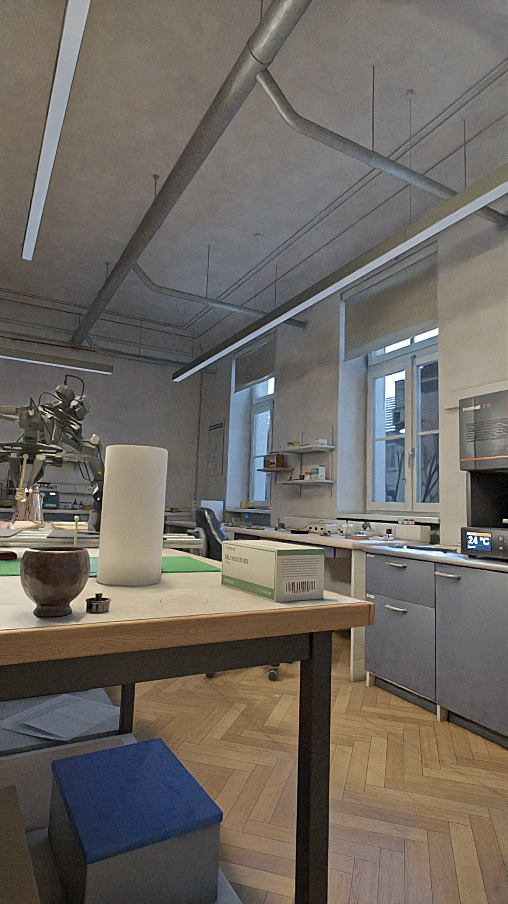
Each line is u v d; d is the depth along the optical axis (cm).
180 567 118.7
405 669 265.2
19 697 63.0
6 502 548.7
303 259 475.1
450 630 242.8
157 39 255.0
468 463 249.8
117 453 95.0
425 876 140.9
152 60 267.2
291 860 145.4
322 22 243.0
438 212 250.3
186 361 715.0
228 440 632.7
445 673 243.1
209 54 262.4
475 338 321.8
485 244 321.4
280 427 524.2
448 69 266.2
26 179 370.6
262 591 84.7
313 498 461.5
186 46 258.3
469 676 231.5
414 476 395.7
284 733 227.0
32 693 63.8
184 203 393.3
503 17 237.4
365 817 167.0
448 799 179.3
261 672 309.4
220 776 189.1
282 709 253.9
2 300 597.2
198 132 269.7
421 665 256.2
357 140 319.7
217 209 399.7
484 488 258.3
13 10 242.5
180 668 73.3
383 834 158.6
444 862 146.8
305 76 273.7
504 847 154.4
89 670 67.3
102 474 172.7
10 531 175.5
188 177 301.4
